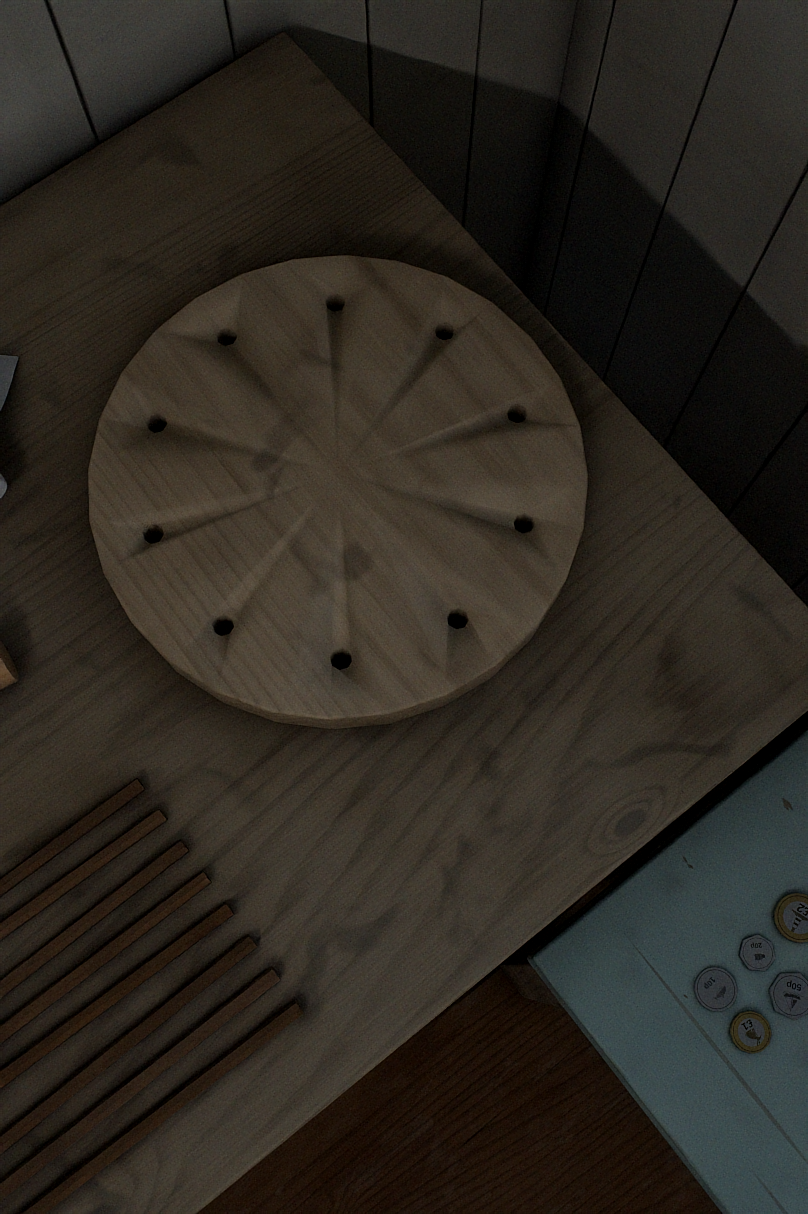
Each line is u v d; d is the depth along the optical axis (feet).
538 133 4.043
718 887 2.331
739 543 2.395
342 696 2.202
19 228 2.595
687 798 2.249
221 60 2.771
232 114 2.682
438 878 2.205
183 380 2.384
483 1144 4.542
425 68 3.319
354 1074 2.108
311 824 2.232
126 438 2.348
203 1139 2.077
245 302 2.435
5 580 2.366
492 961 2.164
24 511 2.408
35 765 2.261
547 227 4.570
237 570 2.271
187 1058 2.114
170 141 2.661
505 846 2.222
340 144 2.660
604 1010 2.265
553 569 2.274
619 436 2.461
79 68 2.514
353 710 2.194
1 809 2.238
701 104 3.375
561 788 2.254
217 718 2.289
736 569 2.380
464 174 3.940
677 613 2.353
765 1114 2.214
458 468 2.333
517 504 2.312
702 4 3.123
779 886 2.332
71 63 2.498
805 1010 2.261
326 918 2.184
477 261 2.577
